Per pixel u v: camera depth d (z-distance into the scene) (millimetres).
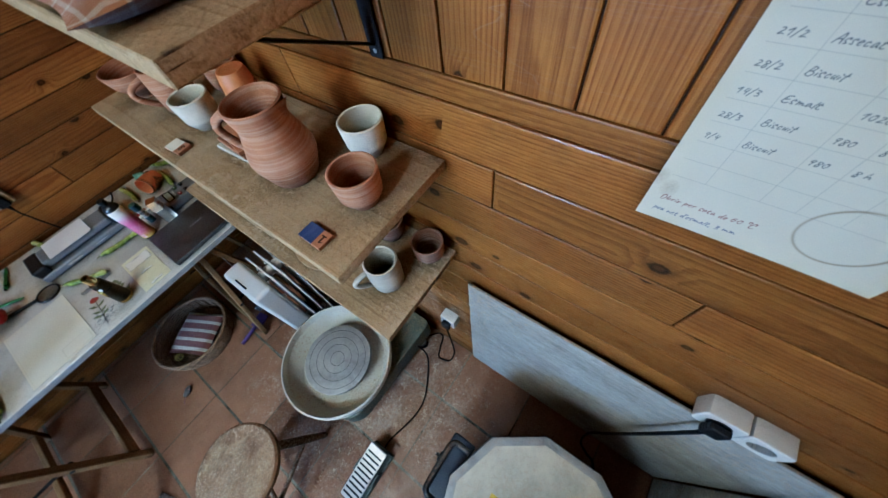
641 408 807
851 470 529
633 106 310
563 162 408
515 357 1143
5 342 1126
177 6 239
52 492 1531
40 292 1218
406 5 374
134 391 1743
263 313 1900
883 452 456
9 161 1217
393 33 415
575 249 524
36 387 1024
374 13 410
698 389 621
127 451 1495
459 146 504
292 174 514
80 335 1105
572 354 811
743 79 243
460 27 354
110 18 220
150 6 235
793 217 291
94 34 231
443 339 1695
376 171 460
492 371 1585
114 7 216
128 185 1502
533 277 676
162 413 1665
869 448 466
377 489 1389
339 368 1319
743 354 475
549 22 299
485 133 450
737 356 486
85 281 1040
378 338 1450
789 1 203
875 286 292
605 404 947
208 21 217
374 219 498
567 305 680
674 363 603
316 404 1320
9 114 1169
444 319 1266
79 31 248
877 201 249
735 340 464
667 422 775
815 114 234
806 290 345
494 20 327
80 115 1312
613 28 273
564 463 855
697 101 277
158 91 668
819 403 458
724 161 291
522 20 311
